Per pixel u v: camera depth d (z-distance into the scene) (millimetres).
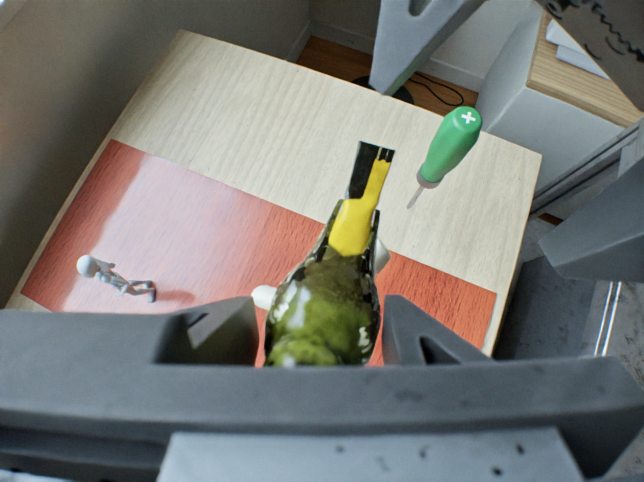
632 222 68
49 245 424
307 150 464
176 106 483
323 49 1272
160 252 423
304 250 424
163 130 473
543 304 774
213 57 507
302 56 1262
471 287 413
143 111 481
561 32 625
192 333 59
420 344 80
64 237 427
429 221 438
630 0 59
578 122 686
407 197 447
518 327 783
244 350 82
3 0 312
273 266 419
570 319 765
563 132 728
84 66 479
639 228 65
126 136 470
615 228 71
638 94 88
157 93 490
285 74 498
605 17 72
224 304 83
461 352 73
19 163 440
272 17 969
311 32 1277
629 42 73
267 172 455
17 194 454
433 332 79
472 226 437
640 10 59
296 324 88
